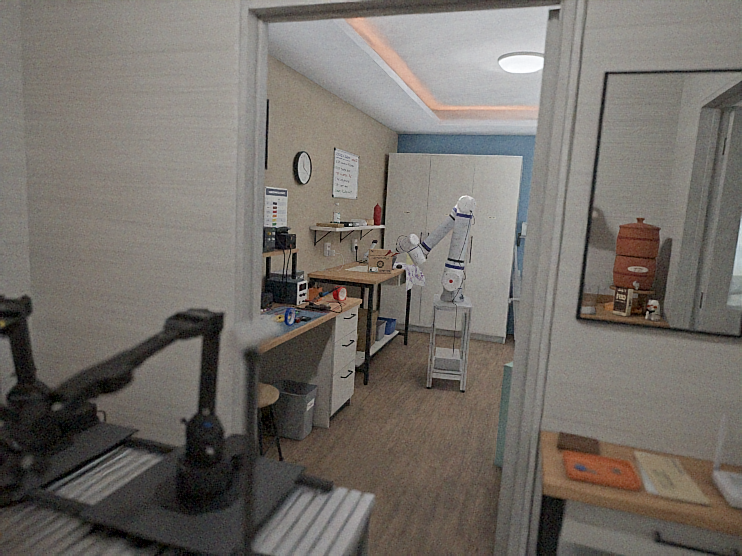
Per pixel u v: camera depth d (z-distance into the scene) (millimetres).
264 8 1633
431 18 2942
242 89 1683
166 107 1800
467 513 2387
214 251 1805
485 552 2119
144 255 1904
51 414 814
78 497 1184
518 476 1540
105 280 1977
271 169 3344
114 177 1907
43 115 1980
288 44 2961
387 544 2132
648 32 1315
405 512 2365
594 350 1444
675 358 1381
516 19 2881
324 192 4219
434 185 5595
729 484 1197
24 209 2052
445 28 3089
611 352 1431
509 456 1681
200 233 1815
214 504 1132
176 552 1022
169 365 1926
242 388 1840
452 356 4112
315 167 4001
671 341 1380
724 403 1357
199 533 1044
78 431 1440
